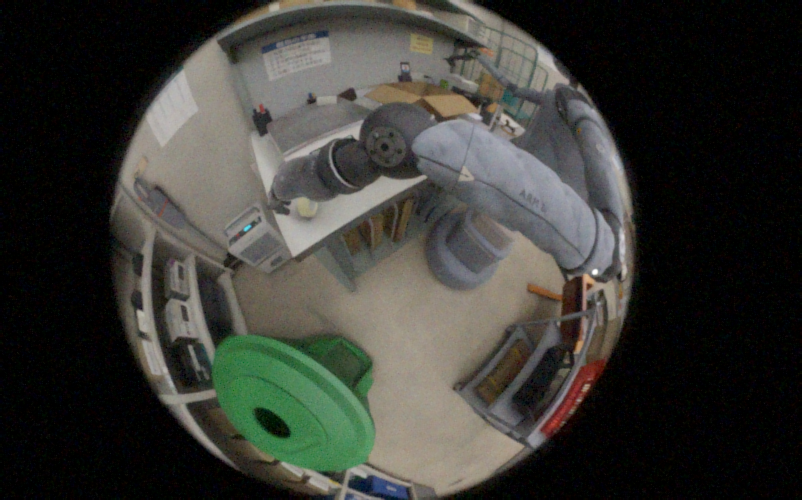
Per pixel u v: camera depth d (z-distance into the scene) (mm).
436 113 454
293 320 1024
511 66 521
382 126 99
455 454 437
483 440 460
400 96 390
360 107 423
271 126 412
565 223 66
